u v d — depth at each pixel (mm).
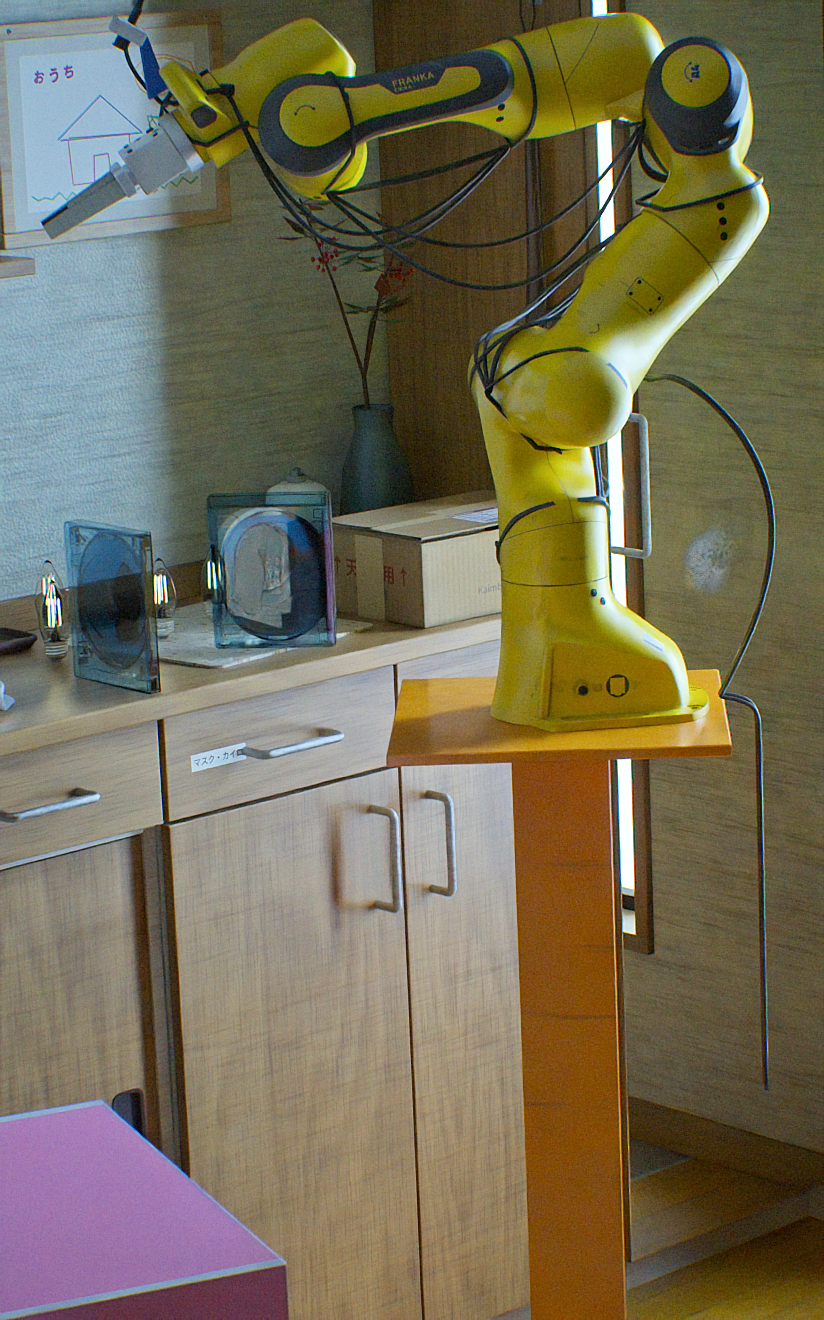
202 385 4317
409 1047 4154
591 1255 3815
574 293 3716
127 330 4231
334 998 4067
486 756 3581
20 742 3706
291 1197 4062
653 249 3636
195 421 4317
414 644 4053
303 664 3949
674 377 3635
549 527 3646
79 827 3794
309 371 4425
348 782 4038
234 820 3934
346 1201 4120
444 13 4310
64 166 4127
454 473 4439
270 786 3963
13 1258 2551
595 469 3660
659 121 3647
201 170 4261
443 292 4397
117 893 3865
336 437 4468
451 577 4109
